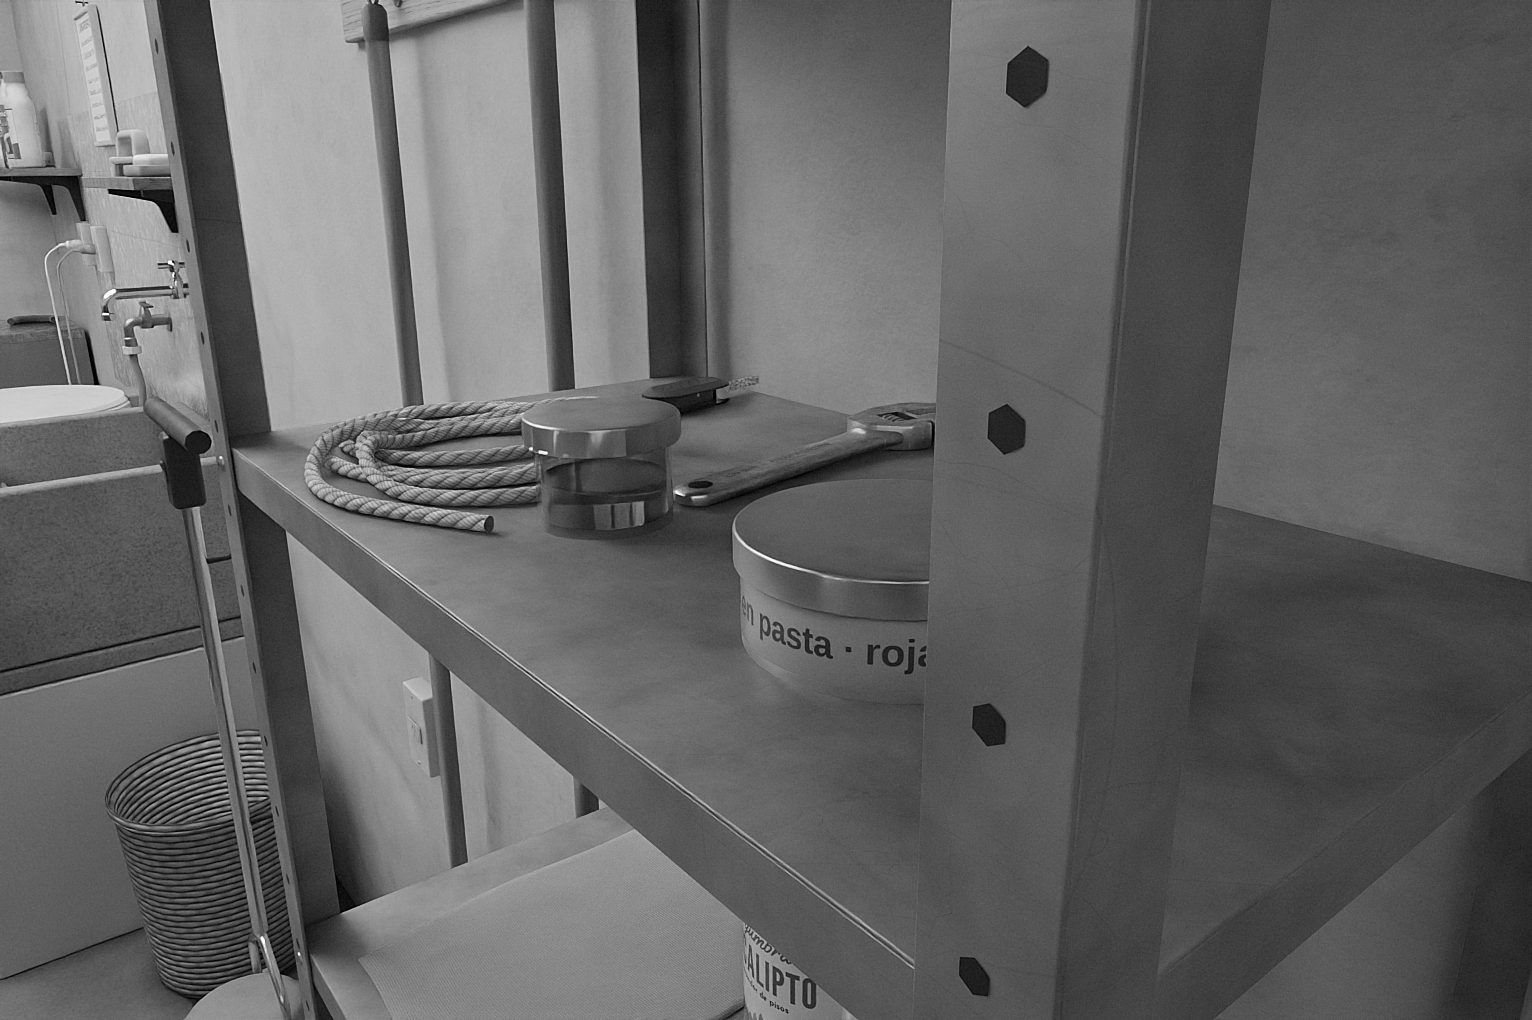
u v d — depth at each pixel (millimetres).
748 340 785
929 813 197
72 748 1893
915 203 635
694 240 785
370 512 488
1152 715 179
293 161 1543
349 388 1535
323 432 648
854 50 650
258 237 1761
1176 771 189
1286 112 461
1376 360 451
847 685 317
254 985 1675
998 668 176
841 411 720
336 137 1385
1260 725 302
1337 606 383
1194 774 278
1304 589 399
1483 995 447
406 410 670
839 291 700
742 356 794
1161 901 197
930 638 188
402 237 1169
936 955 202
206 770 2011
